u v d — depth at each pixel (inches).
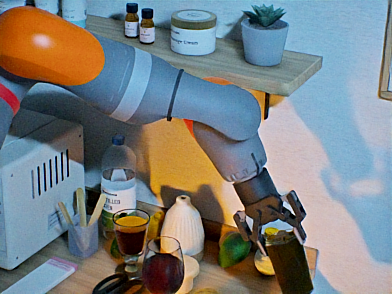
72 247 83.35
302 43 74.21
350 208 77.83
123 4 80.89
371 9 70.42
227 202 83.62
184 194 85.59
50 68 57.81
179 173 84.95
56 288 76.97
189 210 79.80
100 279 78.50
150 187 87.18
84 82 59.58
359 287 80.37
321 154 77.20
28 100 90.30
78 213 85.93
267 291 77.61
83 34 59.08
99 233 85.91
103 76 60.11
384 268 78.46
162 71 62.50
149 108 62.24
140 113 62.45
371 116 73.76
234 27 76.57
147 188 87.40
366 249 78.60
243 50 74.30
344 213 78.29
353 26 71.62
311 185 78.79
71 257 81.71
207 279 79.07
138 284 77.62
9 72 59.06
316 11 72.60
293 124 77.39
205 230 85.12
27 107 90.70
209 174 83.40
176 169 84.94
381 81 72.24
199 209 85.42
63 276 78.06
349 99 74.11
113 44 61.30
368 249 78.50
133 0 80.24
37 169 78.54
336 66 73.56
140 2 79.98
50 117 84.45
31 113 85.21
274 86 67.75
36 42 56.93
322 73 74.37
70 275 78.93
